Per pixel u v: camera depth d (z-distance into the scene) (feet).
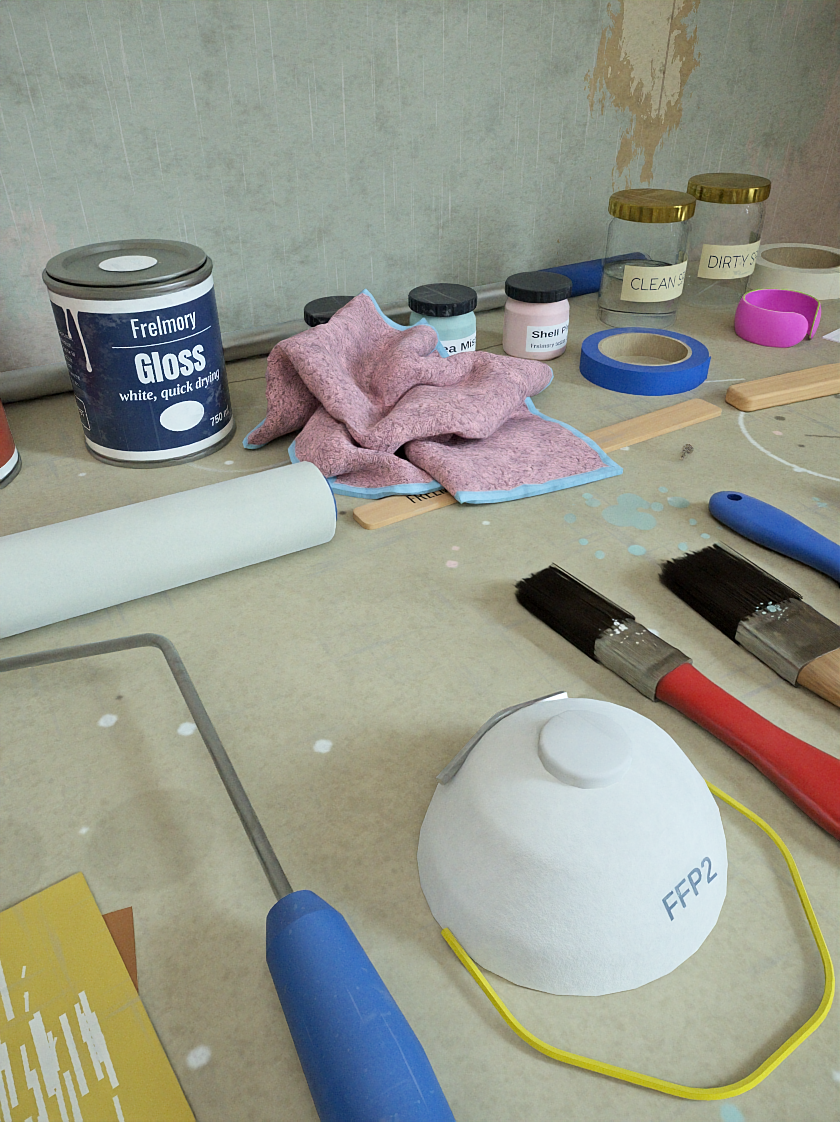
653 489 1.831
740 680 1.341
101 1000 0.927
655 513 1.751
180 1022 0.914
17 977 0.950
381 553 1.638
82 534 1.412
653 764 0.990
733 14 2.906
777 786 1.148
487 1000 0.930
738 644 1.412
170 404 1.857
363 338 2.083
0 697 1.322
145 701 1.311
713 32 2.903
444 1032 0.903
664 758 1.008
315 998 0.828
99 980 0.945
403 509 1.742
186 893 1.040
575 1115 0.839
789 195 3.445
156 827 1.119
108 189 2.247
